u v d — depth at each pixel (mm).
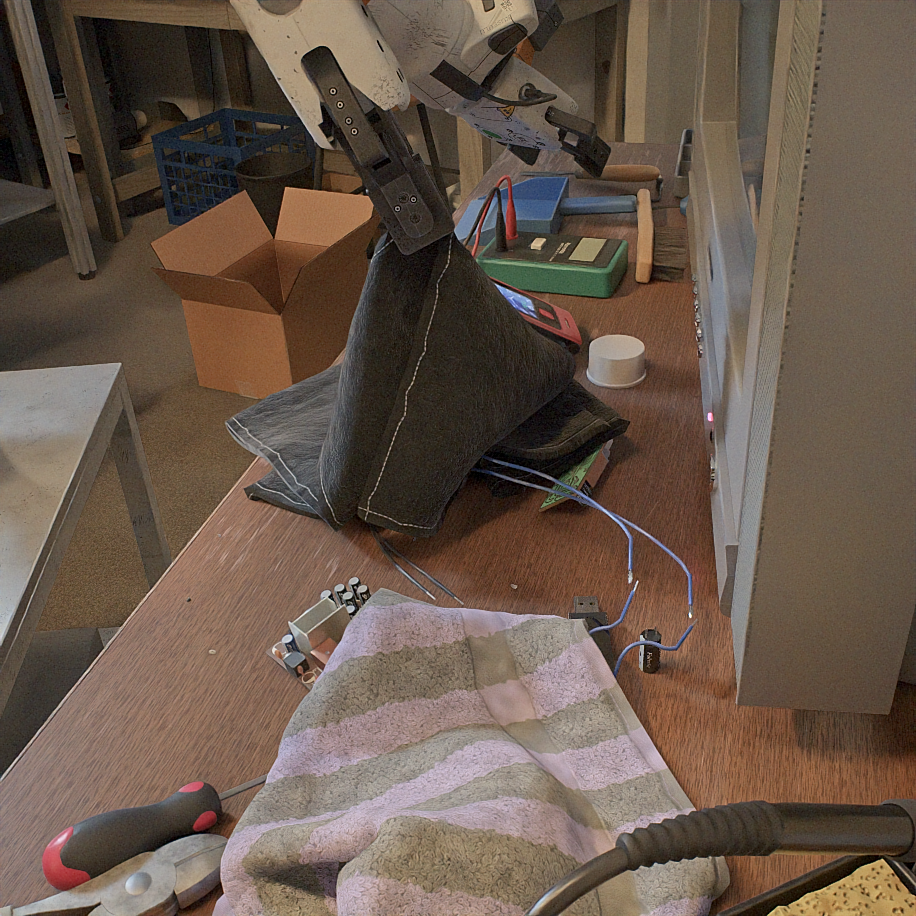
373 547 601
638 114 2800
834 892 377
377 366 576
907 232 328
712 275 648
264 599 568
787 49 357
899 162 317
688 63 2944
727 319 547
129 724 498
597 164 1018
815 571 403
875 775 449
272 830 392
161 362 2577
